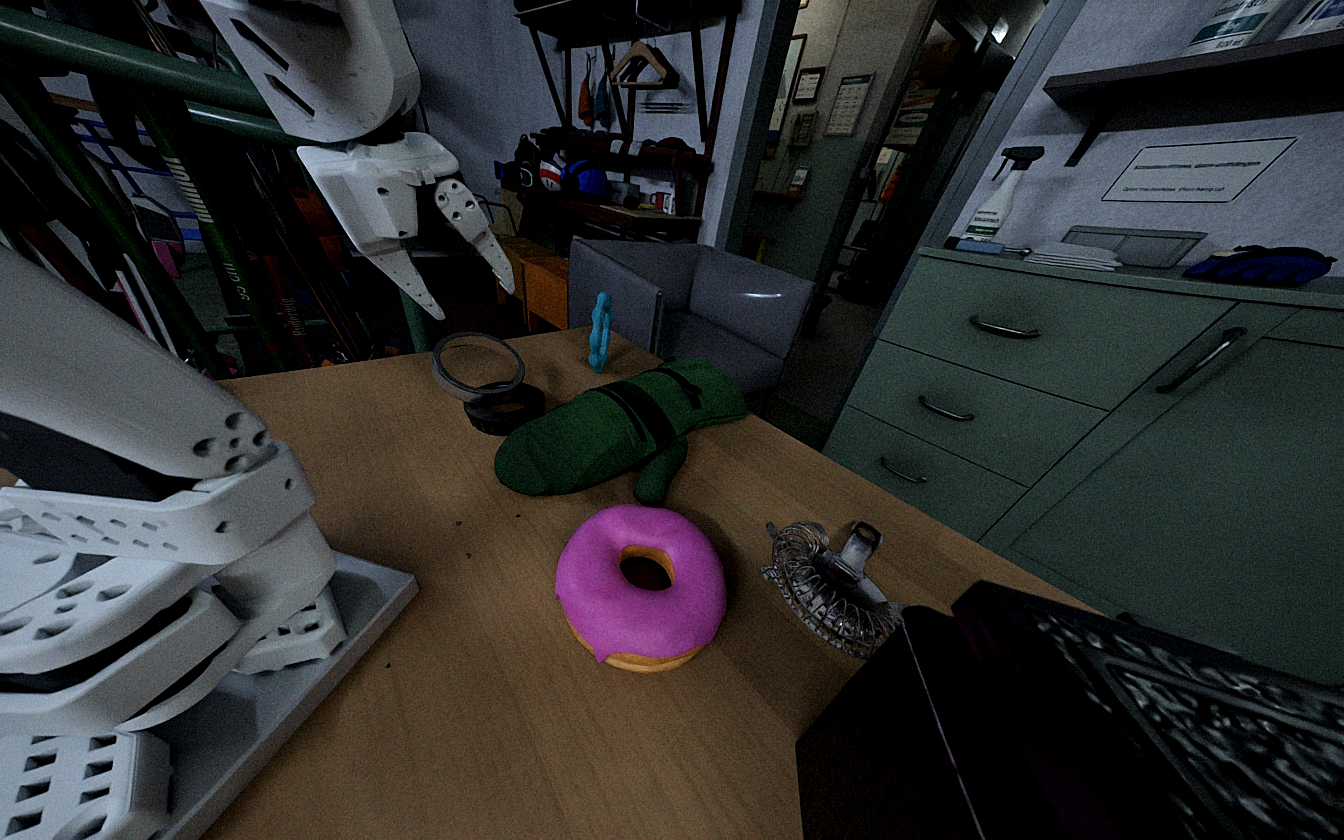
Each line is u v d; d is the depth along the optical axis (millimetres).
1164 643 94
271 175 2574
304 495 155
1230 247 1072
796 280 1365
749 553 277
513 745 174
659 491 295
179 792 148
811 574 245
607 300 443
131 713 133
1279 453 863
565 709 187
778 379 1541
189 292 2296
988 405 1133
